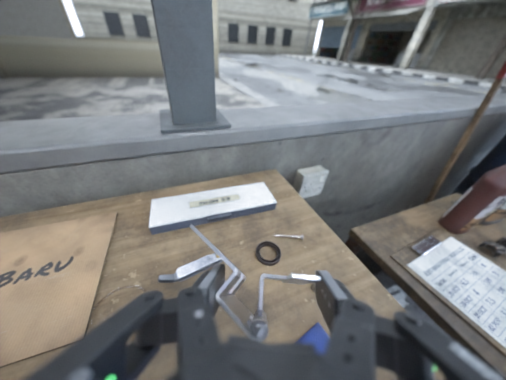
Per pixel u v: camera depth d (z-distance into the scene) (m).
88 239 0.274
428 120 0.626
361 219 0.915
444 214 0.540
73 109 3.150
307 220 0.330
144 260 0.256
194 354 0.054
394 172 0.759
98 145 0.319
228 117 0.452
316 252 0.280
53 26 7.760
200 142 0.381
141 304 0.085
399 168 0.754
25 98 3.516
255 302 0.222
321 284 0.115
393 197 0.900
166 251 0.269
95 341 0.064
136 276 0.239
